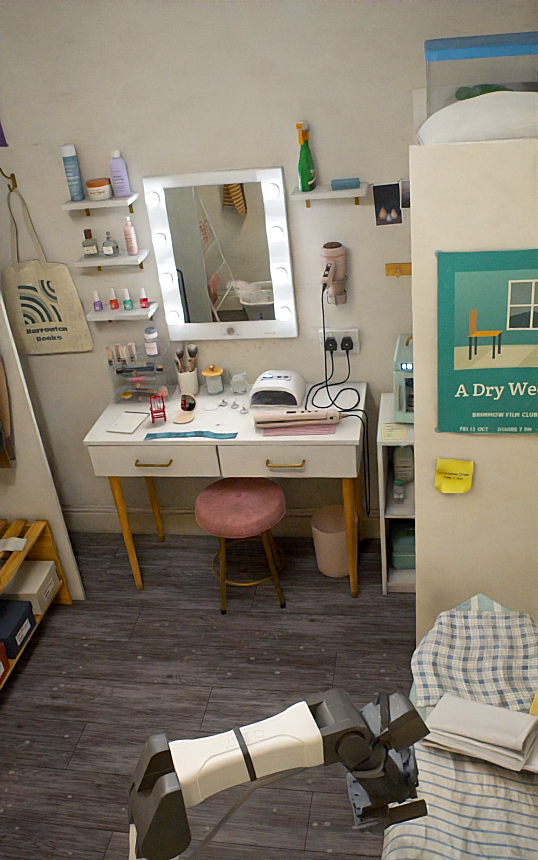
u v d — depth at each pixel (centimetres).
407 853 125.3
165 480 343.5
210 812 231.5
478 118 138.2
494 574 178.7
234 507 288.0
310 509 337.5
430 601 185.7
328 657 281.5
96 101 266.7
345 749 95.8
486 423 158.9
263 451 273.8
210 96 260.0
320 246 279.9
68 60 261.2
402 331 290.9
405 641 284.4
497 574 178.6
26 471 292.8
